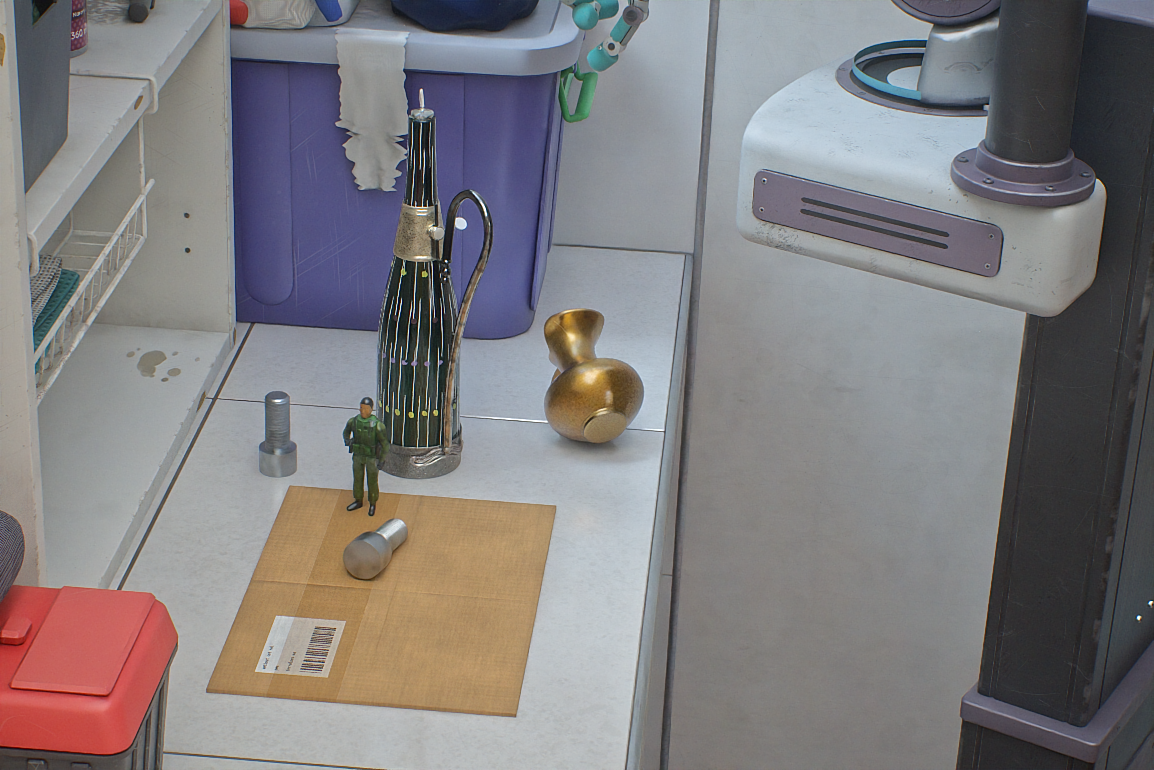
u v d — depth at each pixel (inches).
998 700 69.22
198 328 84.58
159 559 71.73
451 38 81.18
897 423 96.84
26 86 60.59
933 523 98.57
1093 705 68.33
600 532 74.27
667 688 102.80
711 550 99.94
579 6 68.56
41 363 62.95
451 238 73.59
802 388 96.54
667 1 90.41
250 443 78.65
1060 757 68.19
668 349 86.49
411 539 73.15
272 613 69.00
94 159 65.14
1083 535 65.94
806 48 90.71
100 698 55.98
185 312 84.37
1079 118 61.82
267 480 76.42
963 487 97.78
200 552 72.20
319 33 81.09
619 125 92.60
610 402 77.68
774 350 95.96
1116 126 61.37
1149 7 60.79
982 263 60.92
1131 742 71.01
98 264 67.43
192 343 83.63
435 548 72.72
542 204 84.80
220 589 70.32
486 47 80.68
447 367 75.24
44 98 62.54
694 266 94.67
